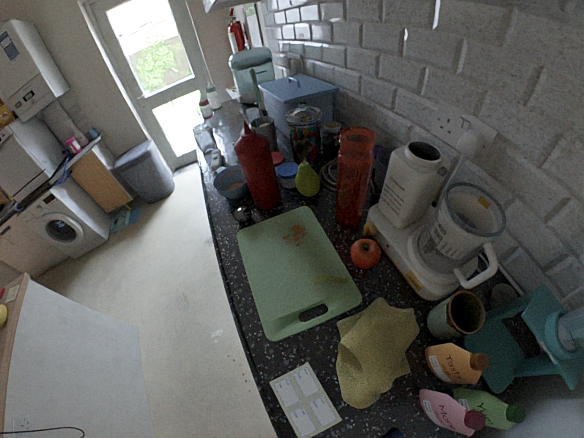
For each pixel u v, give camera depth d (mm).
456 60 270
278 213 540
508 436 144
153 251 1680
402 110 468
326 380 295
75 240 1577
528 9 111
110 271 1601
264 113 962
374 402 253
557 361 114
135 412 778
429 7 246
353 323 339
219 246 501
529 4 106
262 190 499
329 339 339
